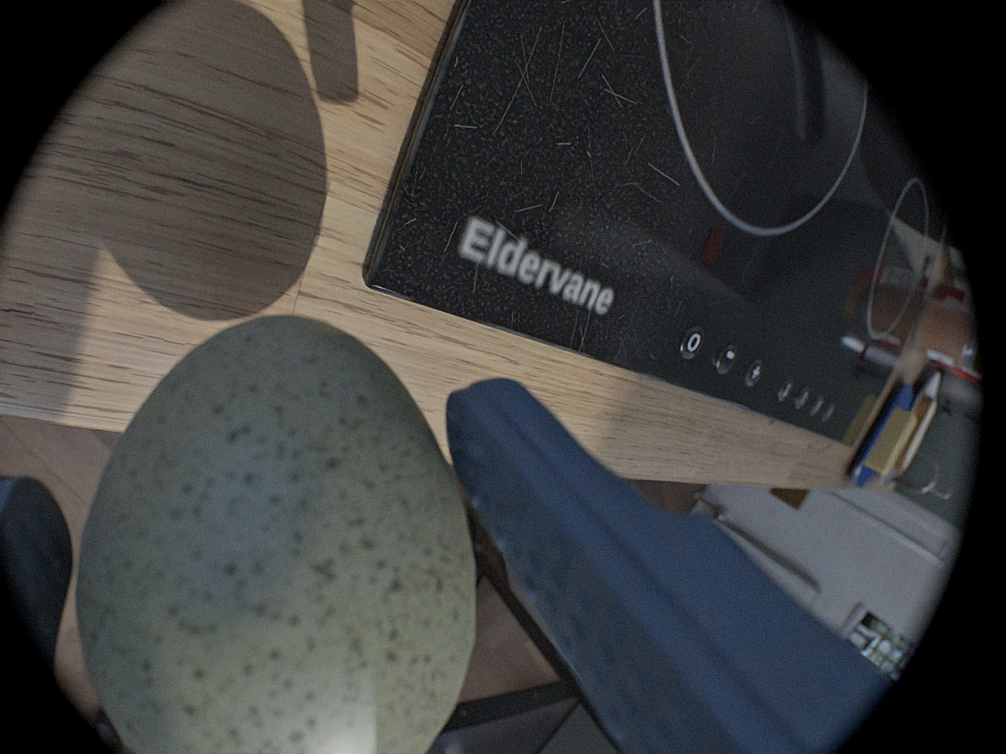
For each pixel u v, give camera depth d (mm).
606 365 202
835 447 445
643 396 226
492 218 139
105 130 87
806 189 217
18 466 804
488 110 124
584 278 167
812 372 313
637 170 158
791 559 1987
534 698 923
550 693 958
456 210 132
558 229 152
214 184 104
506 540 54
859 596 1713
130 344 109
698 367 230
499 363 172
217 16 88
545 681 2457
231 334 54
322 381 51
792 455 379
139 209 98
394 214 124
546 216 148
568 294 166
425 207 127
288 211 115
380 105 115
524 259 150
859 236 272
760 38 160
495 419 56
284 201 114
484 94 121
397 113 118
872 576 1688
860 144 231
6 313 90
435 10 110
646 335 198
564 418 203
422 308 146
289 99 104
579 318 174
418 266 134
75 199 90
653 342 203
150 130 92
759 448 331
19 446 793
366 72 110
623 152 152
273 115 104
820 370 320
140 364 112
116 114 87
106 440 888
